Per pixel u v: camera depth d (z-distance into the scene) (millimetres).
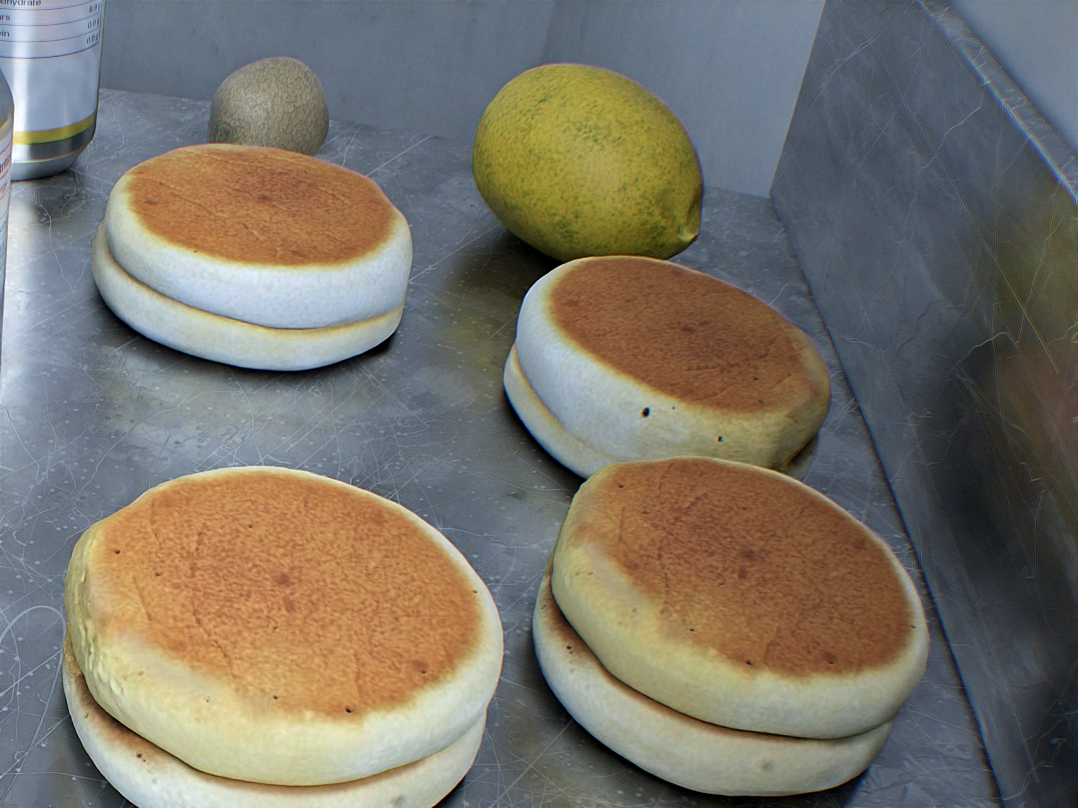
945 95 483
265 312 507
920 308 494
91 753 384
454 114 1452
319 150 659
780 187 654
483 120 590
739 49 784
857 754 388
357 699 360
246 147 571
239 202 534
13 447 486
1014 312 425
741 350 489
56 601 436
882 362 524
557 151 555
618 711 396
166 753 373
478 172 594
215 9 1426
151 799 371
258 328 513
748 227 644
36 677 414
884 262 529
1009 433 422
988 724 414
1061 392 392
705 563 405
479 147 590
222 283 504
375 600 386
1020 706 397
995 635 417
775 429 465
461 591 391
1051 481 394
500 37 1397
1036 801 380
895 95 528
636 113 550
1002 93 443
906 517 490
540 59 1403
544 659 417
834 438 527
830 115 596
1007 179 434
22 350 527
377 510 412
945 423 467
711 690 379
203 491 414
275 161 562
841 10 589
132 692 365
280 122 600
